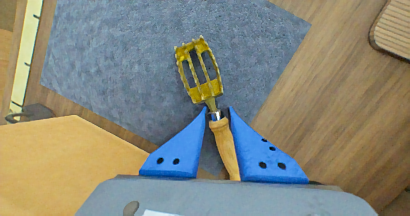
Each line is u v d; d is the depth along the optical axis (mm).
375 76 137
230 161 135
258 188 52
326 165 160
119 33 150
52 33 157
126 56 154
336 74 140
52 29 156
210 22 139
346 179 160
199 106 157
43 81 170
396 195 158
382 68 135
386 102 141
